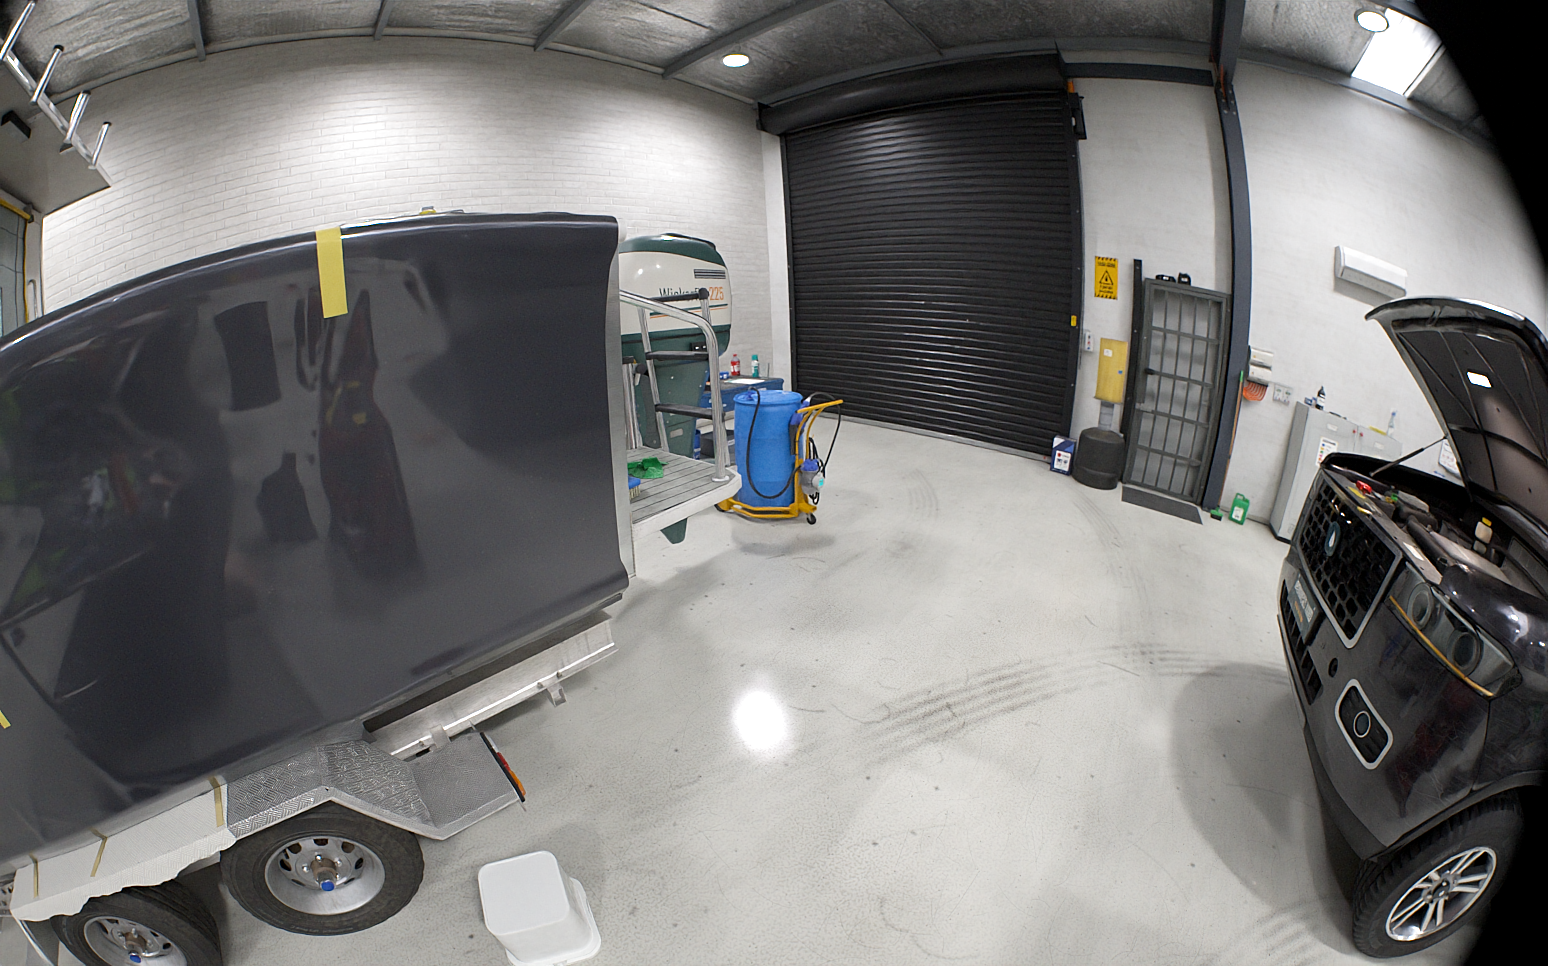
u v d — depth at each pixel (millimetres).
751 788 1623
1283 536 2510
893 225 5058
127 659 483
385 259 657
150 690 528
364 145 2879
